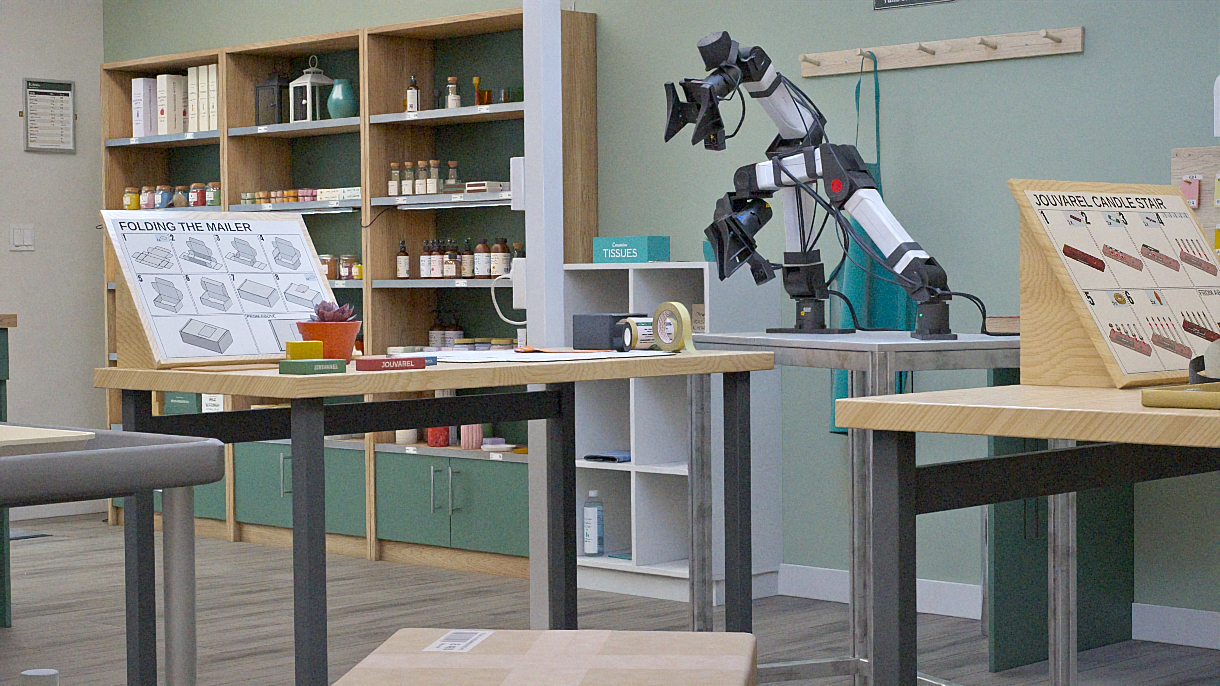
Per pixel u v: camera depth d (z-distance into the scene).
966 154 6.286
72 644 6.041
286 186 8.479
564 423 4.661
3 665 5.724
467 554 7.429
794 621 6.304
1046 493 2.953
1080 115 6.015
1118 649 5.784
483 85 7.708
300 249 4.156
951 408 2.589
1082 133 6.013
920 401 2.645
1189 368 2.776
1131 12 5.893
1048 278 2.963
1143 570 5.924
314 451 3.550
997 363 4.127
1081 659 5.642
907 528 2.714
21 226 9.149
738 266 4.449
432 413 4.402
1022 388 2.908
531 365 3.857
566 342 7.012
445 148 7.861
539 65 4.702
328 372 3.576
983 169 6.246
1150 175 5.869
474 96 7.743
